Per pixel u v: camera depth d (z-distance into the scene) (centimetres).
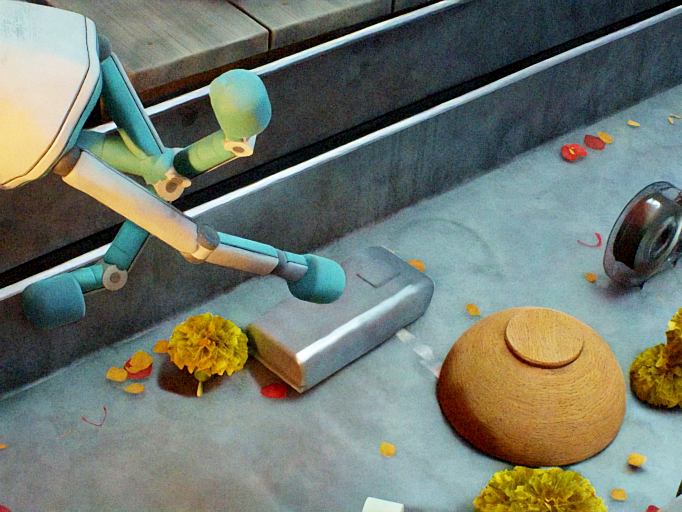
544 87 94.5
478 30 99.1
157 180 57.5
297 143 92.5
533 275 86.5
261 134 89.4
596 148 98.5
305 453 73.0
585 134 100.4
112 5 86.4
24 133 50.1
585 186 94.9
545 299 84.6
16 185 53.0
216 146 54.5
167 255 77.5
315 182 83.0
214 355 74.9
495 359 73.3
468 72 101.2
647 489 72.0
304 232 85.3
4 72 49.4
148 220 53.9
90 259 73.4
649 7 113.4
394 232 89.3
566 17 105.7
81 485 70.1
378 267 81.4
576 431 72.0
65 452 71.9
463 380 74.1
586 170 96.6
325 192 84.3
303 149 93.7
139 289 77.6
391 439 74.2
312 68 89.0
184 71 82.2
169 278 78.9
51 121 50.2
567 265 87.6
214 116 85.3
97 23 84.2
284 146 91.7
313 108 91.5
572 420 71.9
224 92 50.1
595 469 73.1
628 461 73.2
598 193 94.3
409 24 93.3
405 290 80.1
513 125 94.6
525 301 84.4
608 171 96.6
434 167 91.0
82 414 74.3
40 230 80.7
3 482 69.8
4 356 73.2
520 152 97.3
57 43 51.0
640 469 73.2
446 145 90.4
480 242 89.0
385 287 80.1
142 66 80.1
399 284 80.4
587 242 89.7
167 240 54.8
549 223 91.1
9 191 77.1
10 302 71.0
